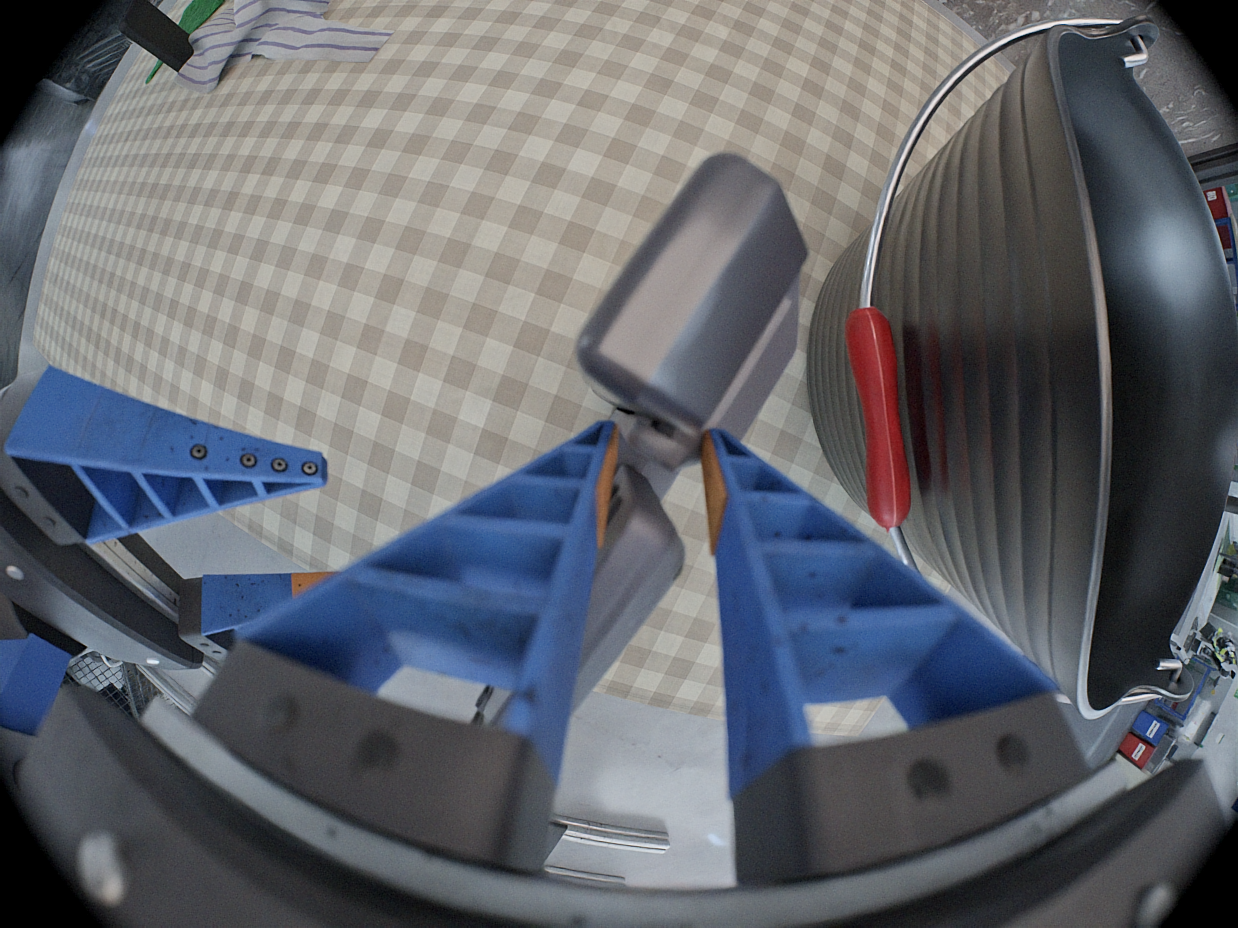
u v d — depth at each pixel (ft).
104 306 0.672
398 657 0.180
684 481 0.922
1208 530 0.288
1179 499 0.380
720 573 0.230
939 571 0.573
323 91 0.675
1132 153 0.242
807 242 0.852
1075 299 0.171
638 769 1.061
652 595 0.276
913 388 0.444
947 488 0.411
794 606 0.202
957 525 0.408
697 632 0.986
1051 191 0.169
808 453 0.932
